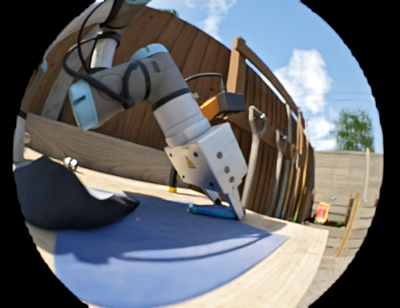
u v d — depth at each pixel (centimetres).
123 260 7.1
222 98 22.0
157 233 13.4
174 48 63.5
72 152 34.5
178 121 18.4
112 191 24.1
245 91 97.8
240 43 71.0
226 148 18.0
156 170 52.6
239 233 17.7
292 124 153.6
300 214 162.6
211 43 78.0
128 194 25.7
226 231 18.0
